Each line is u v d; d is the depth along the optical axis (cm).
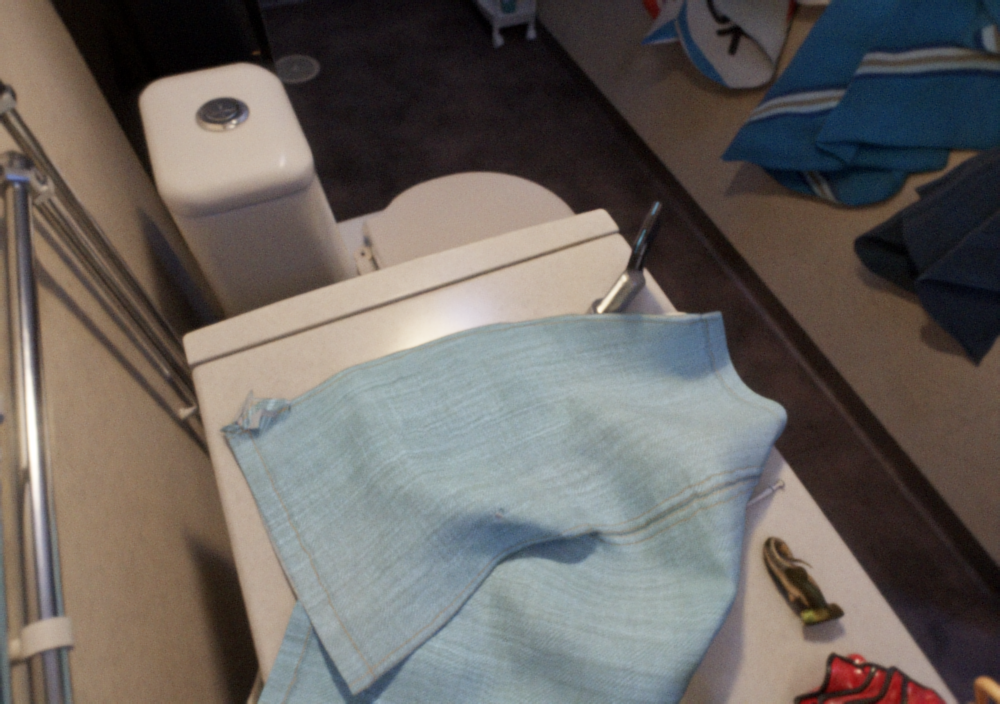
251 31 89.2
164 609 45.2
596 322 46.7
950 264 101.5
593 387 46.1
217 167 64.4
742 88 142.3
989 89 93.9
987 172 93.1
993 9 88.0
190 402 76.3
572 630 33.9
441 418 44.1
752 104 141.2
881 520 131.9
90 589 35.5
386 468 39.5
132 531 44.5
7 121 40.5
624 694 31.9
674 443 39.2
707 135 158.7
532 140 192.5
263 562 38.2
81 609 33.7
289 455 41.9
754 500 42.3
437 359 46.6
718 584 35.0
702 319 44.8
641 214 177.5
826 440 141.7
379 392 44.1
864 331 133.4
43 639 24.2
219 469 41.3
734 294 163.6
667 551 38.1
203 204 64.2
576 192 180.6
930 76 99.9
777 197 143.8
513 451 43.1
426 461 40.4
